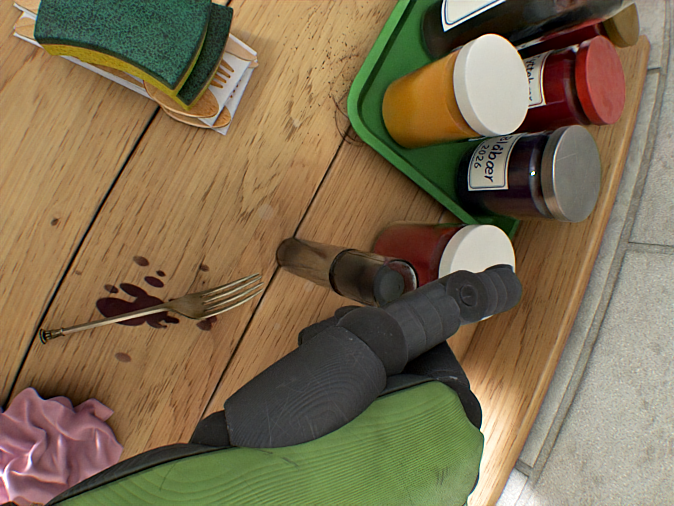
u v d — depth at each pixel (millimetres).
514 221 420
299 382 82
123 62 195
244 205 294
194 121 262
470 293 113
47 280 234
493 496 332
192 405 289
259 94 290
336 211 333
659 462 249
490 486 333
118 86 243
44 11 166
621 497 259
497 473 335
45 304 235
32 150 222
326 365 86
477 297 114
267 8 285
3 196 216
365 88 328
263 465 69
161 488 62
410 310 104
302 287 325
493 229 276
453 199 395
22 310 228
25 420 231
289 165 308
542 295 387
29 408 229
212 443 76
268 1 285
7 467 207
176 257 273
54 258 235
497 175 338
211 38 224
